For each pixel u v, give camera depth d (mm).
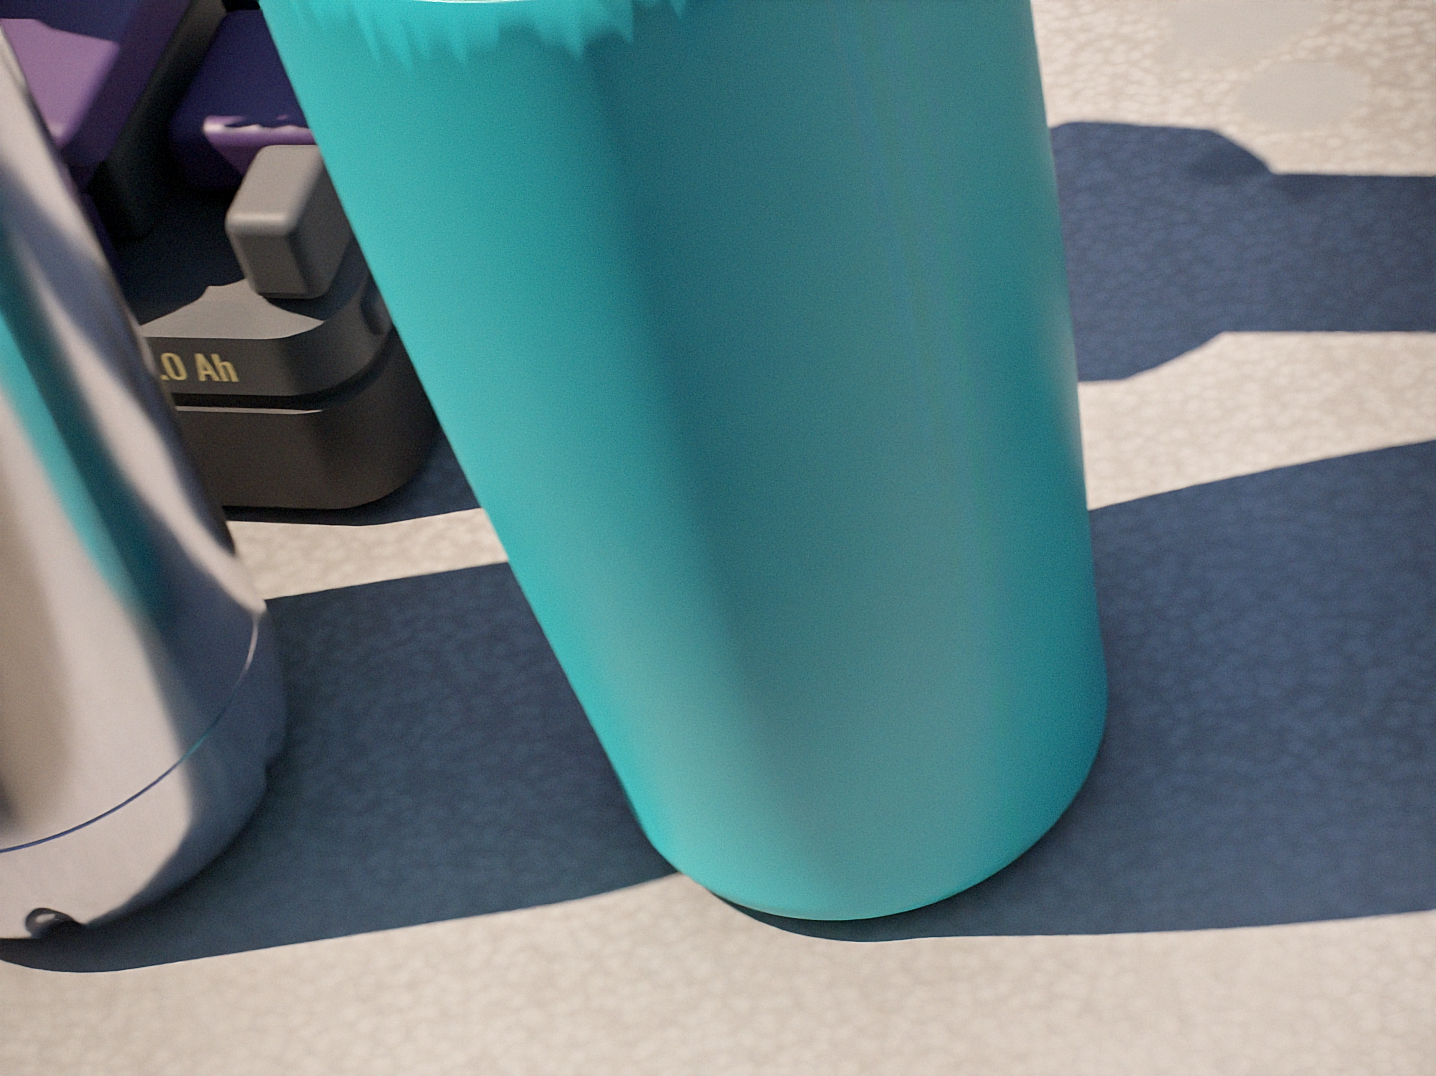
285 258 534
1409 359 548
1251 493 536
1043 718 478
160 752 500
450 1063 495
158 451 487
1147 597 526
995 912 492
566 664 476
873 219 399
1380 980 471
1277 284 566
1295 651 513
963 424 429
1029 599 460
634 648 451
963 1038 479
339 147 405
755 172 387
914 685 455
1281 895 484
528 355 411
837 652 446
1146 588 527
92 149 532
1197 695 511
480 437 433
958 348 421
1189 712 509
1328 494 533
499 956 506
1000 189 415
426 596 558
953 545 441
